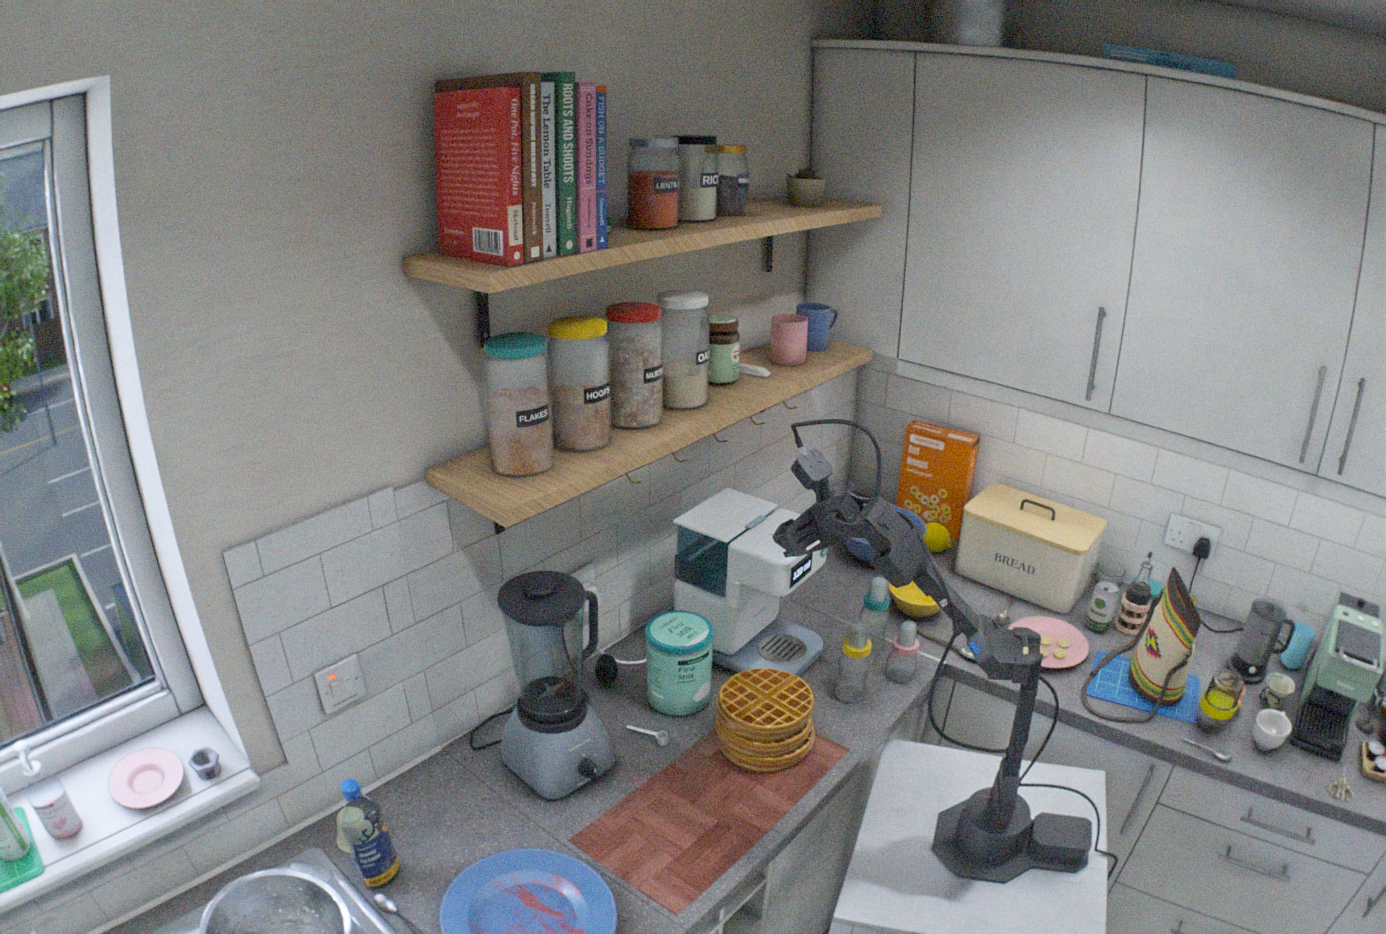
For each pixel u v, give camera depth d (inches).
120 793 40.39
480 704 60.75
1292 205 49.12
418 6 42.33
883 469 95.96
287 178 39.69
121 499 43.18
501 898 44.94
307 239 41.73
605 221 47.24
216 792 43.06
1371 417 48.62
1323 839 48.17
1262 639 60.07
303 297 42.52
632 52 56.14
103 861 36.22
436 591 54.90
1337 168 45.60
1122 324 61.77
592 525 65.74
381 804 52.32
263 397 42.08
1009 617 74.55
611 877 47.94
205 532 40.88
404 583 52.57
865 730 61.11
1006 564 77.54
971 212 67.87
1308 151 46.86
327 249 42.89
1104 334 63.08
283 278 41.23
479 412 54.65
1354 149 44.11
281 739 47.02
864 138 72.37
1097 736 61.85
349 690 50.31
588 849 50.05
